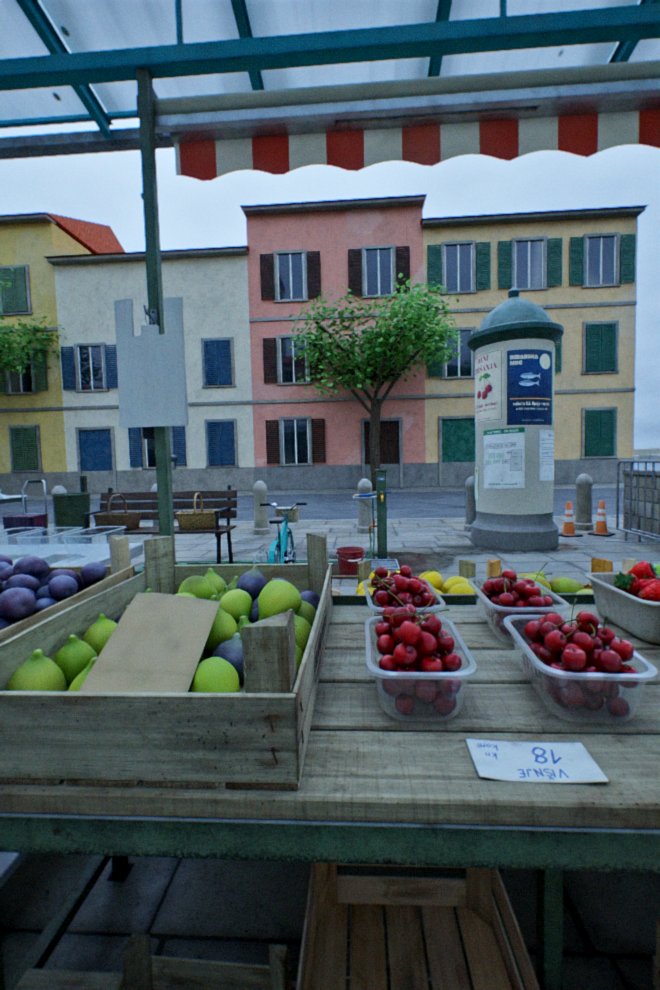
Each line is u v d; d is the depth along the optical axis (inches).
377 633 18.34
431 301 490.93
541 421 199.65
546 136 62.98
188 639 16.69
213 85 110.24
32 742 12.82
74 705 12.66
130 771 12.69
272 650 12.43
